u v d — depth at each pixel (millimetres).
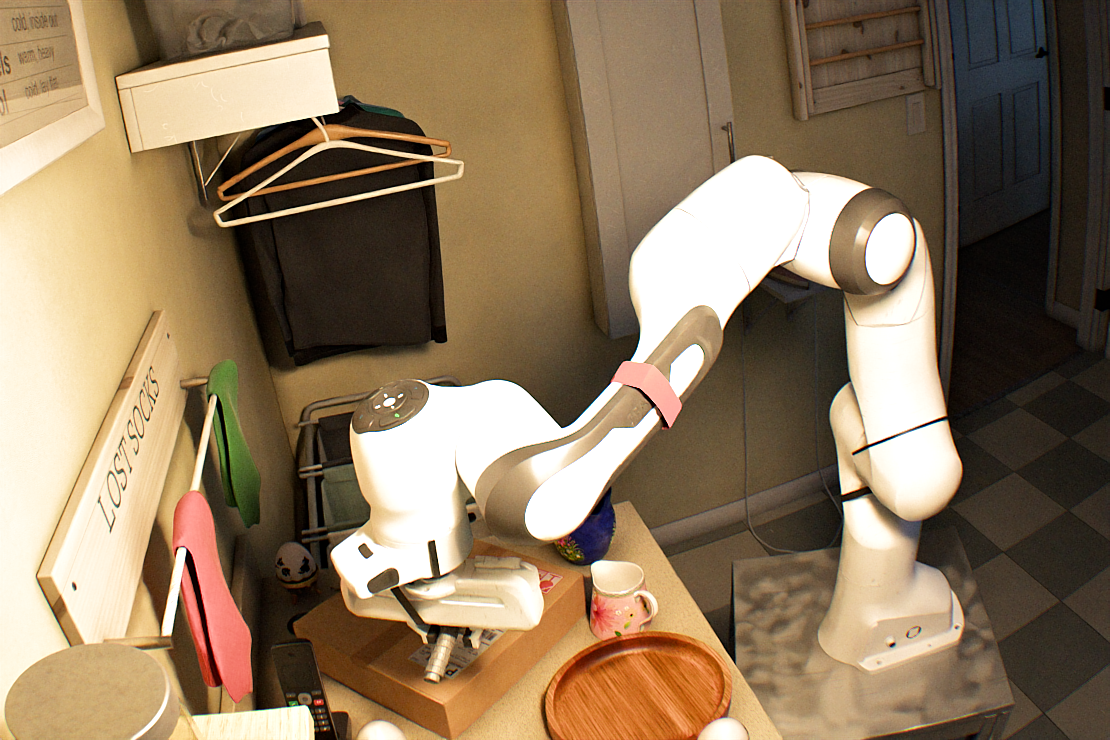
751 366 2351
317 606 1080
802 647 947
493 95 2148
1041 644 1409
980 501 2079
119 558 687
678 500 2401
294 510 2002
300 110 1190
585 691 905
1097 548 1620
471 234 2197
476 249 2204
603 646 958
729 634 1179
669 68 2051
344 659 978
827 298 2346
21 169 682
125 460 791
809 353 2369
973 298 3398
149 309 1103
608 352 2290
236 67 1173
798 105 2200
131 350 971
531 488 631
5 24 718
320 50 1181
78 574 584
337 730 881
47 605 539
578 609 1056
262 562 1422
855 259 710
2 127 675
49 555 564
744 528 2387
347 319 1819
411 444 684
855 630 878
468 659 927
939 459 758
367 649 974
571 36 2011
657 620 1020
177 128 1177
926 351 800
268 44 1197
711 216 742
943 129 2300
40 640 505
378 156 1750
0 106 677
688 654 919
